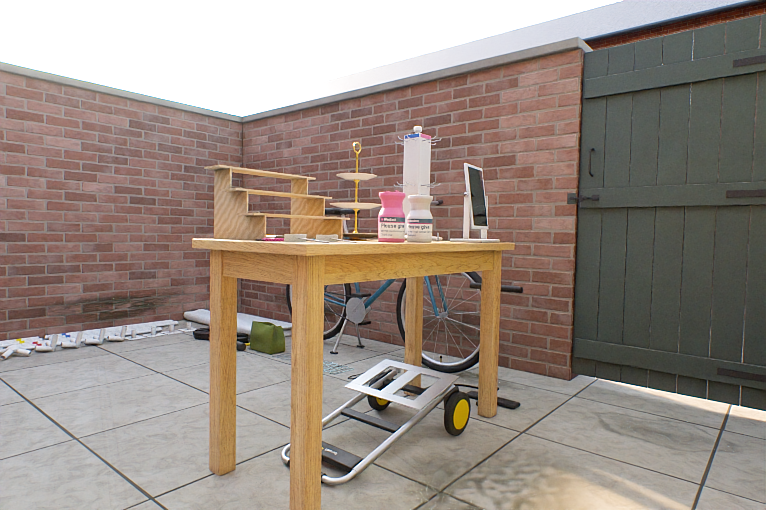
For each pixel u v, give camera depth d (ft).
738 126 7.174
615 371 8.333
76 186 11.661
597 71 8.422
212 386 5.162
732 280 7.257
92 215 11.953
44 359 9.514
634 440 6.263
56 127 11.288
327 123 12.665
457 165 10.175
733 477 5.334
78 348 10.426
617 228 8.266
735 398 7.263
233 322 5.165
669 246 7.776
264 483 5.007
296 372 4.272
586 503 4.749
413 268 5.370
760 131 7.011
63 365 9.121
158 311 13.320
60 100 11.325
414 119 10.873
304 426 4.218
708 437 6.413
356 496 4.797
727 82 7.248
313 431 4.288
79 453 5.578
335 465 5.241
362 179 6.247
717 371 7.337
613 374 8.355
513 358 9.458
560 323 8.852
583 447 6.022
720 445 6.159
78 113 11.623
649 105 7.918
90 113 11.820
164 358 9.770
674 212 7.722
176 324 13.171
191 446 5.825
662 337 7.865
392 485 5.020
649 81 7.853
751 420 7.040
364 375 6.730
